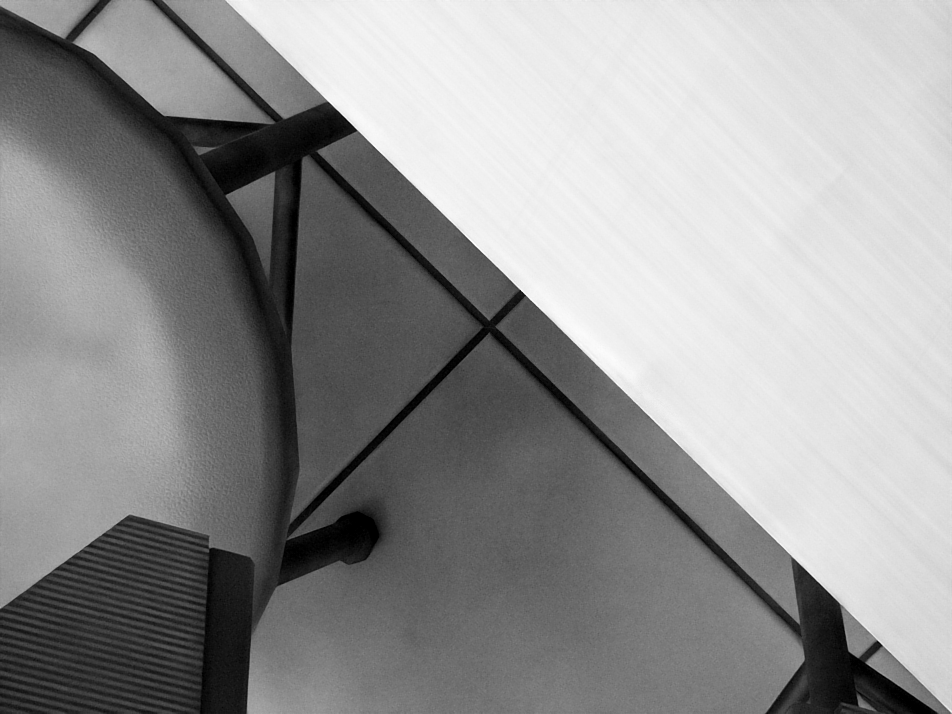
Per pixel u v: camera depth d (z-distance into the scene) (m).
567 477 1.197
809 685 0.999
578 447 1.195
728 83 0.432
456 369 1.196
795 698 1.030
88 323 0.748
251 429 0.756
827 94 0.430
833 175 0.432
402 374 1.199
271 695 1.228
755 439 0.440
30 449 0.755
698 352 0.439
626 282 0.439
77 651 0.082
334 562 1.145
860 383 0.437
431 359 1.196
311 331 1.200
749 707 1.204
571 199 0.437
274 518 0.765
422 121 0.438
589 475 1.196
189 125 1.023
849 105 0.430
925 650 0.442
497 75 0.436
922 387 0.436
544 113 0.436
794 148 0.432
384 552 1.212
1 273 0.748
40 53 0.749
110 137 0.747
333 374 1.202
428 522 1.208
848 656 1.020
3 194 0.745
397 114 0.438
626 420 1.190
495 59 0.435
